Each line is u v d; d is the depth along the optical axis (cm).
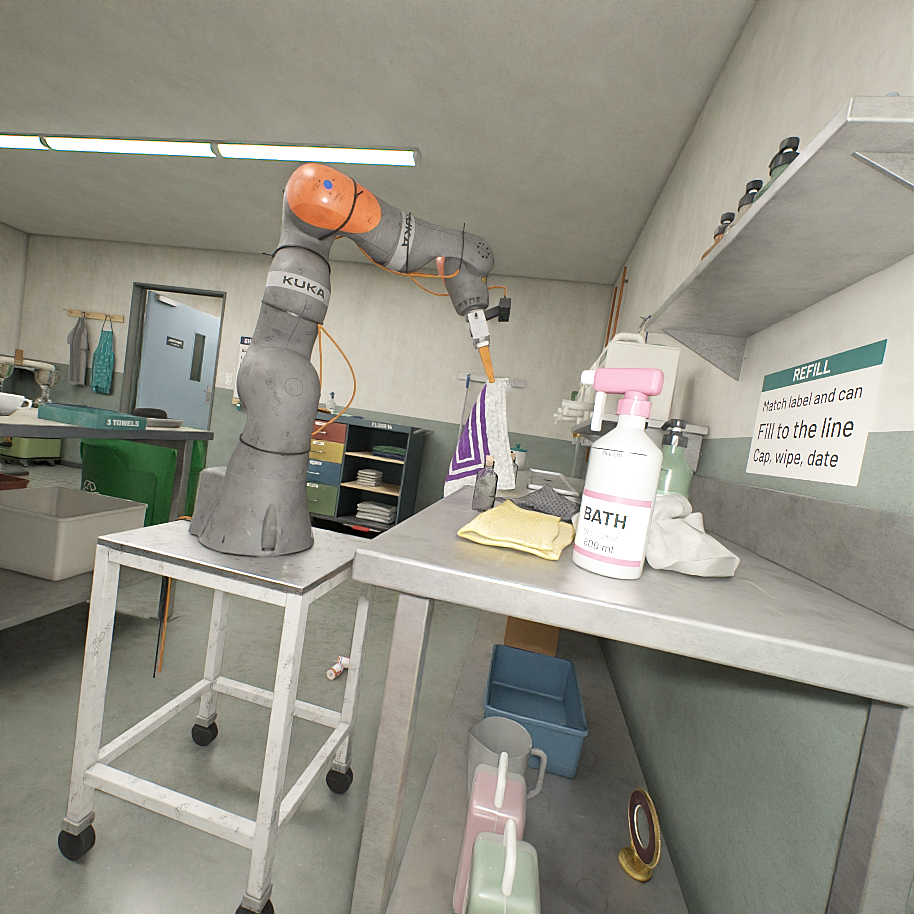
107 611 85.3
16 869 84.5
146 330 448.9
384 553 42.5
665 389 119.8
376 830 47.5
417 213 283.3
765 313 79.6
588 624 38.7
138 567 82.1
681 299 79.2
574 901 73.7
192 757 116.7
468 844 66.6
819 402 66.7
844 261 57.6
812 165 41.4
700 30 137.4
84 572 161.6
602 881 78.0
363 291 389.9
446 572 41.0
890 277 57.1
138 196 323.6
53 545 151.2
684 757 92.9
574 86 165.8
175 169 275.4
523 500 84.3
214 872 89.4
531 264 335.4
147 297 495.1
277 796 78.2
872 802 39.7
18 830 91.6
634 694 132.5
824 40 84.1
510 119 187.9
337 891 89.4
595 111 176.3
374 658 179.2
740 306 78.2
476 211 269.2
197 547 86.4
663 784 101.1
